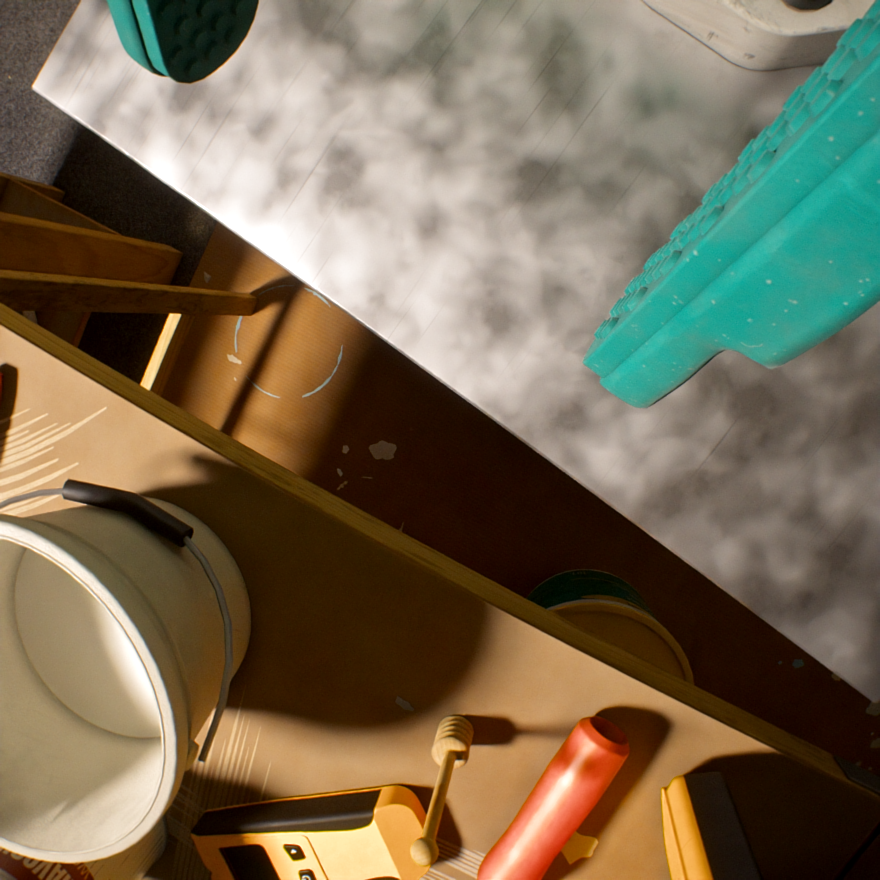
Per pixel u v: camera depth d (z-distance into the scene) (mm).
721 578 350
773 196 50
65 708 381
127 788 331
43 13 1193
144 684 372
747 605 350
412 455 1198
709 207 65
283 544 392
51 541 270
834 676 1139
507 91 333
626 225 334
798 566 343
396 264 353
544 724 383
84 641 374
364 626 391
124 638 370
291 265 361
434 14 333
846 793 363
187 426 405
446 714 391
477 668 385
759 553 345
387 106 343
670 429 344
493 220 343
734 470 342
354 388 1197
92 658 375
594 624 959
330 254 357
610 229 335
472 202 343
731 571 348
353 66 342
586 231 337
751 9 270
